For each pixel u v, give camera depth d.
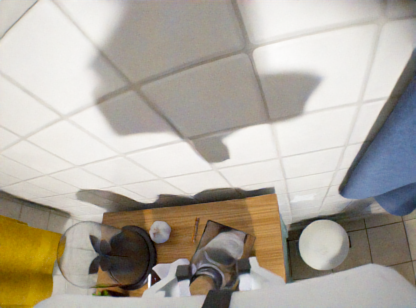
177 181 0.423
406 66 0.163
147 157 0.328
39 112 0.215
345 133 0.276
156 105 0.222
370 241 0.940
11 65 0.152
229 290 0.103
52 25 0.128
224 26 0.143
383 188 0.319
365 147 0.314
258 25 0.142
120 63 0.169
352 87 0.196
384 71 0.173
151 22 0.138
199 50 0.163
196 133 0.273
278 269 0.385
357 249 0.951
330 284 0.093
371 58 0.161
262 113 0.238
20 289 0.429
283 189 0.491
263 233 0.424
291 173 0.403
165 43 0.155
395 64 0.163
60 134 0.259
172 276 0.135
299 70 0.181
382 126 0.235
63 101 0.204
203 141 0.290
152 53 0.163
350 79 0.186
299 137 0.285
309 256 0.792
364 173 0.320
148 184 0.437
